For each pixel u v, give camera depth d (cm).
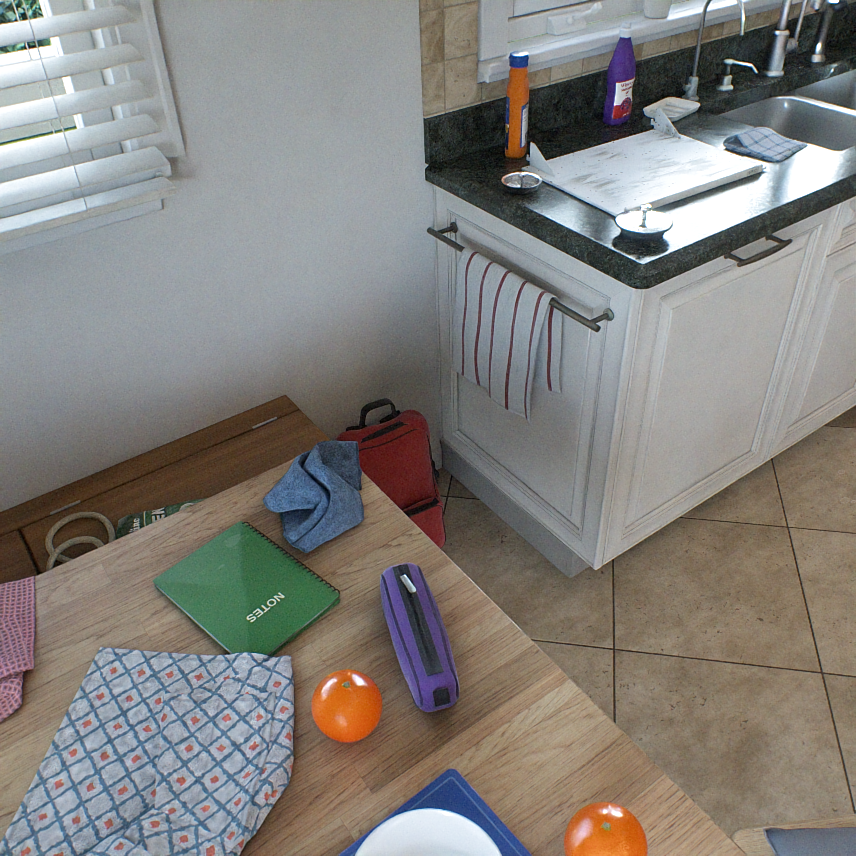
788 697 180.9
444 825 79.7
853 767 168.1
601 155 184.6
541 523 209.4
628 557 213.8
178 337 171.7
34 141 131.4
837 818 114.9
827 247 184.9
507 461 211.8
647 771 89.2
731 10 213.9
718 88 219.9
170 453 180.0
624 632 195.6
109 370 166.3
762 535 218.4
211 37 145.8
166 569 113.8
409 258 197.8
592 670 187.8
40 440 165.0
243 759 90.5
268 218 170.2
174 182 154.9
